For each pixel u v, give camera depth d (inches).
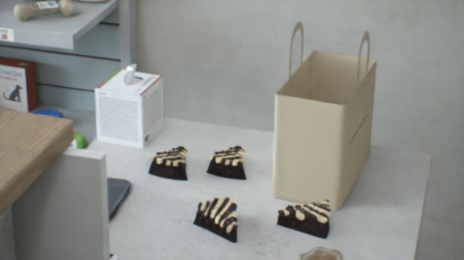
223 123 108.95
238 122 108.39
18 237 59.90
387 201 76.93
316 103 72.68
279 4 101.95
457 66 99.24
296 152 74.82
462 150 102.43
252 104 107.09
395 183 79.68
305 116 73.42
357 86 75.06
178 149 81.59
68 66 110.73
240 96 107.13
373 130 104.31
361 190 78.49
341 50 101.96
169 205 75.75
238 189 78.27
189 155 83.65
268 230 72.59
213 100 108.23
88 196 57.38
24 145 54.22
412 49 99.85
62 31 94.56
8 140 54.76
